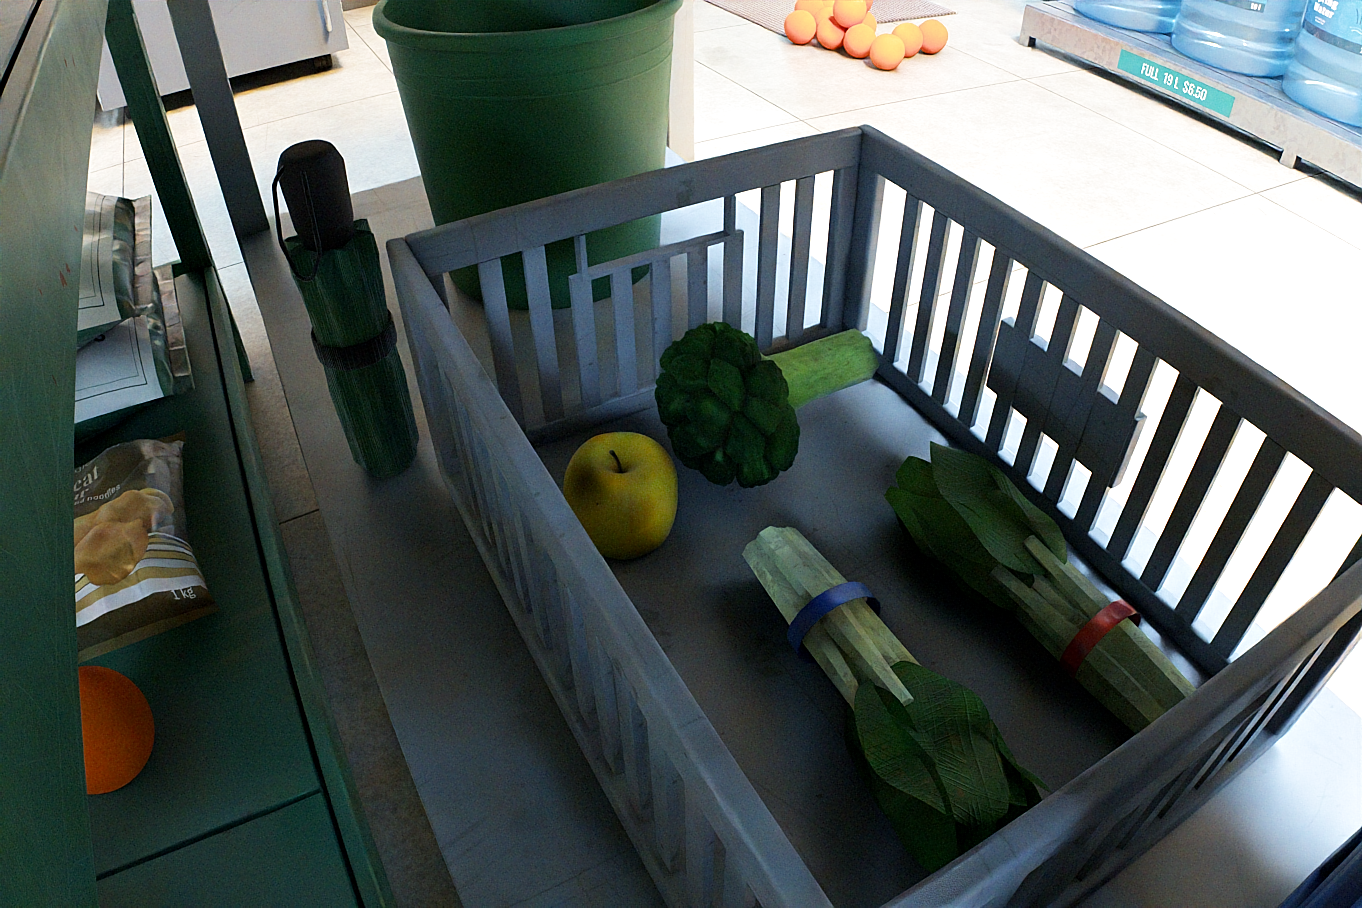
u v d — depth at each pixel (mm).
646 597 564
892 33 1926
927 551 564
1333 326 1157
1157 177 1503
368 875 467
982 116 1689
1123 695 467
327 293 547
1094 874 404
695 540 599
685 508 621
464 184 743
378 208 995
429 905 611
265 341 1138
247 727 535
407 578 593
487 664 542
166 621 586
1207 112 1684
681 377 583
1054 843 259
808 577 518
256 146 1639
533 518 377
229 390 793
